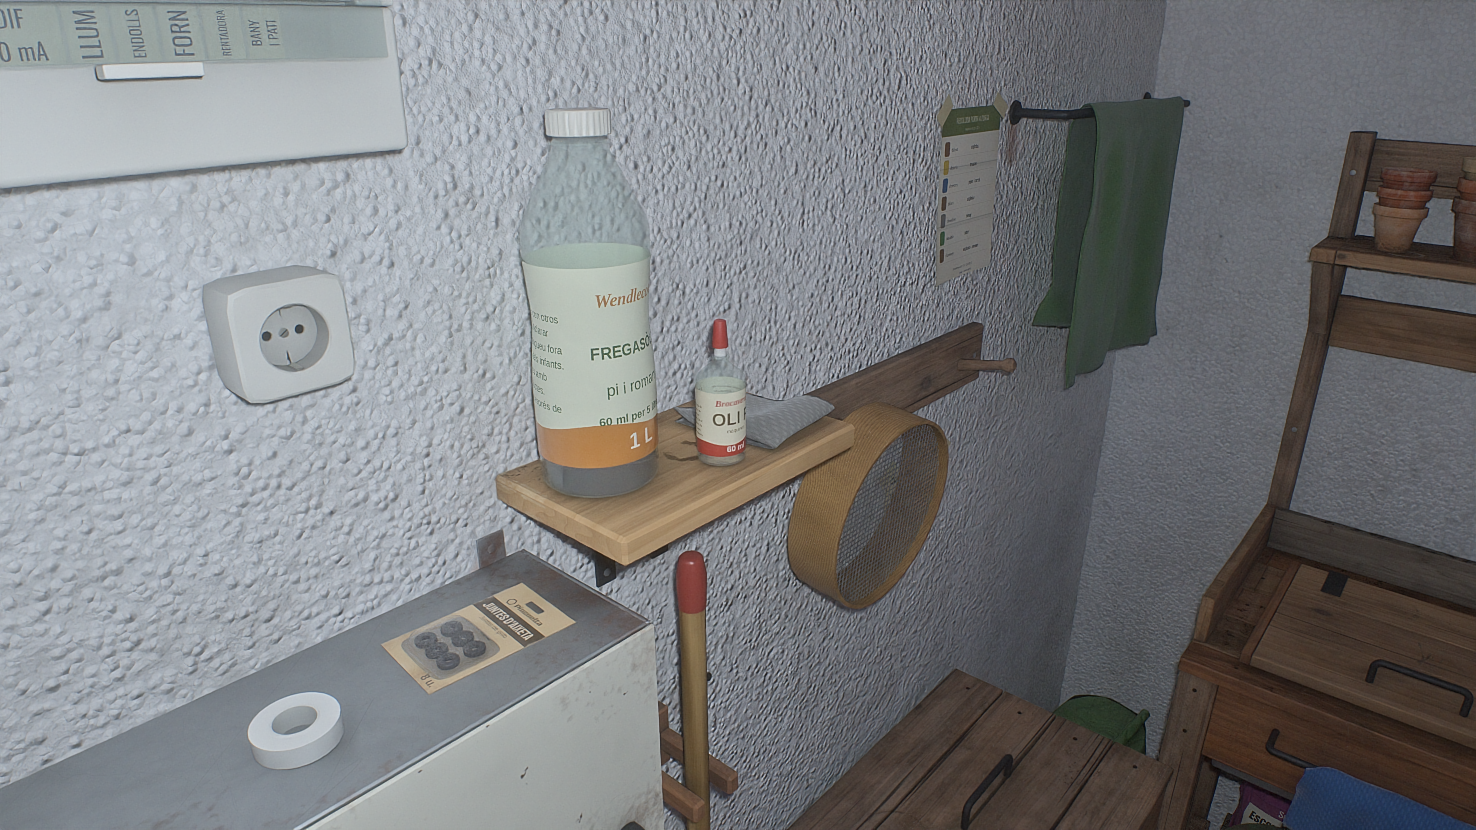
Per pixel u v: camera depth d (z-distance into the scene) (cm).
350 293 56.1
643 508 62.3
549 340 60.0
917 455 98.0
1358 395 146.8
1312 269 132.8
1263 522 149.4
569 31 63.4
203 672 54.5
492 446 67.2
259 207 50.7
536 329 60.8
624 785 63.7
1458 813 108.7
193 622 53.4
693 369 82.0
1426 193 121.7
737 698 101.1
